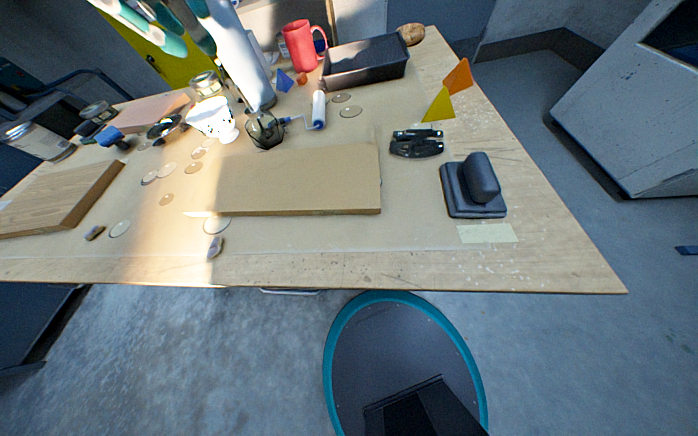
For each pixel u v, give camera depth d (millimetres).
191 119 378
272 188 288
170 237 303
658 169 786
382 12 1533
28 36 1590
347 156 290
